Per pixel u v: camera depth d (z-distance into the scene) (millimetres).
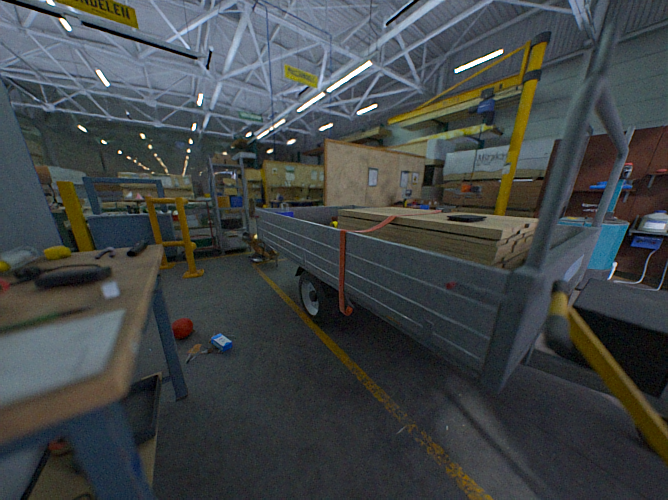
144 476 433
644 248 2903
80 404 291
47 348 354
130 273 682
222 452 969
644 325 723
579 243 925
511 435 1054
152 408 958
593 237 1206
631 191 2918
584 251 1103
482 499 831
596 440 1037
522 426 1095
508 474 907
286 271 3168
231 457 951
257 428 1069
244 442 1008
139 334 440
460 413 1156
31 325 417
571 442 1028
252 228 6751
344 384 1320
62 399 279
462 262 671
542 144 4359
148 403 980
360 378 1363
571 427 1094
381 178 4564
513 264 1151
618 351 779
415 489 857
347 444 1006
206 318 1979
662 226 2646
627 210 2968
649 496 846
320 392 1265
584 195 3263
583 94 475
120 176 5853
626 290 983
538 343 1709
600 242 2454
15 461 711
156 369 1410
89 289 570
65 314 450
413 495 840
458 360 758
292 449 984
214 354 1546
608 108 601
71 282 582
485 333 650
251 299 2337
